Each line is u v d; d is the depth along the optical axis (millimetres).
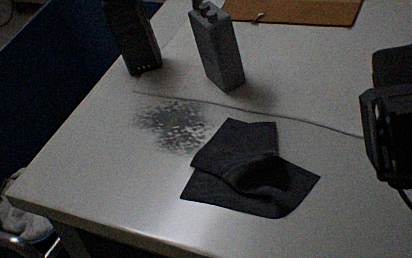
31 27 1727
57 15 1794
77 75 1904
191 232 864
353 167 878
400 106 559
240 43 1101
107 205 926
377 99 623
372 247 792
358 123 926
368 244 796
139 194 927
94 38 1857
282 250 816
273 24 1116
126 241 906
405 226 801
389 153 608
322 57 1035
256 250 824
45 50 1783
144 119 1028
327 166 889
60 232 1049
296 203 857
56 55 1821
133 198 924
